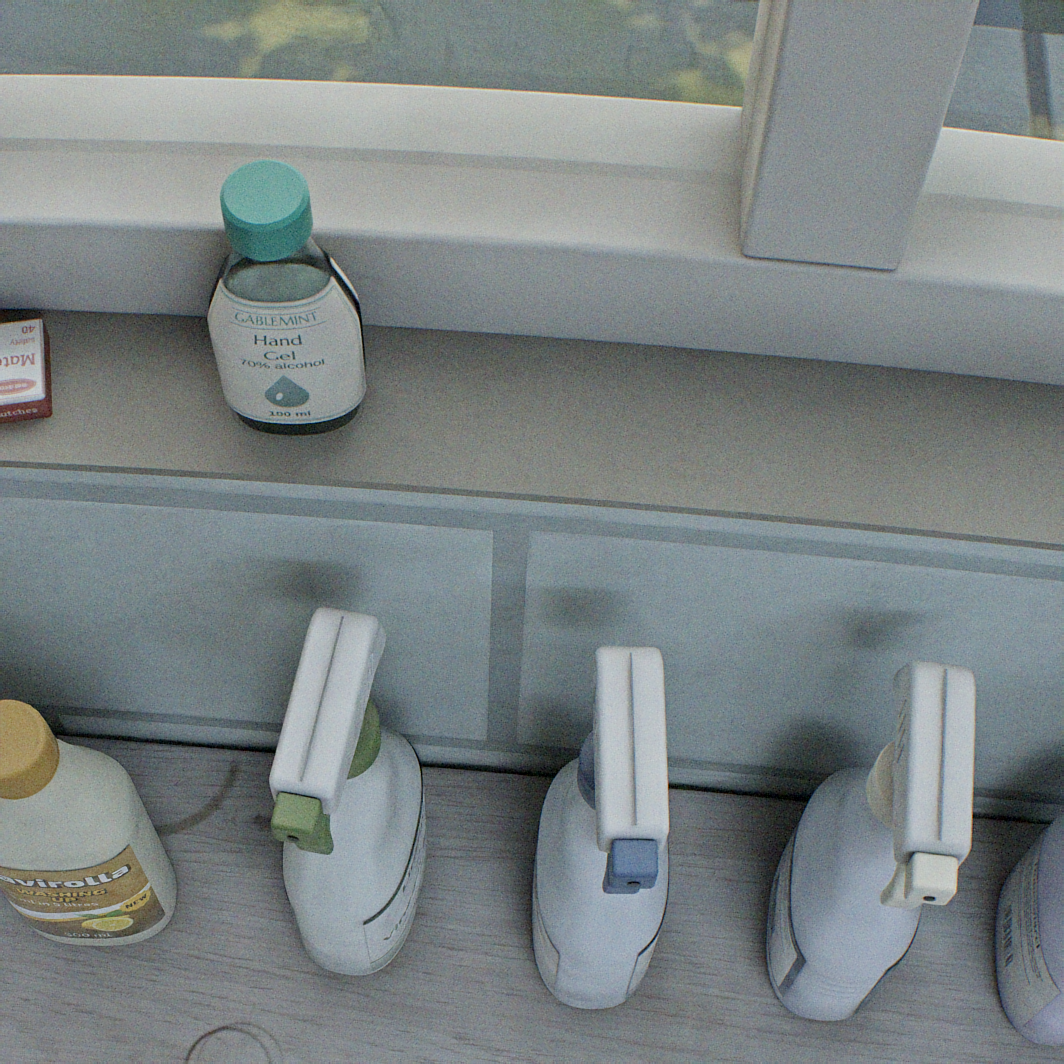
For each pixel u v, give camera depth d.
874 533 0.665
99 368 0.707
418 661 0.829
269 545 0.742
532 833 0.918
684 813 0.914
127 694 0.908
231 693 0.890
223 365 0.652
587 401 0.682
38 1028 0.914
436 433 0.684
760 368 0.680
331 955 0.872
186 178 0.660
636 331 0.677
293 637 0.822
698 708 0.834
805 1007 0.856
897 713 0.689
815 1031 0.875
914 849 0.646
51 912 0.867
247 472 0.687
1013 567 0.673
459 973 0.901
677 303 0.656
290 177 0.577
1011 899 0.849
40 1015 0.916
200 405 0.698
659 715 0.670
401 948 0.908
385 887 0.811
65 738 0.959
